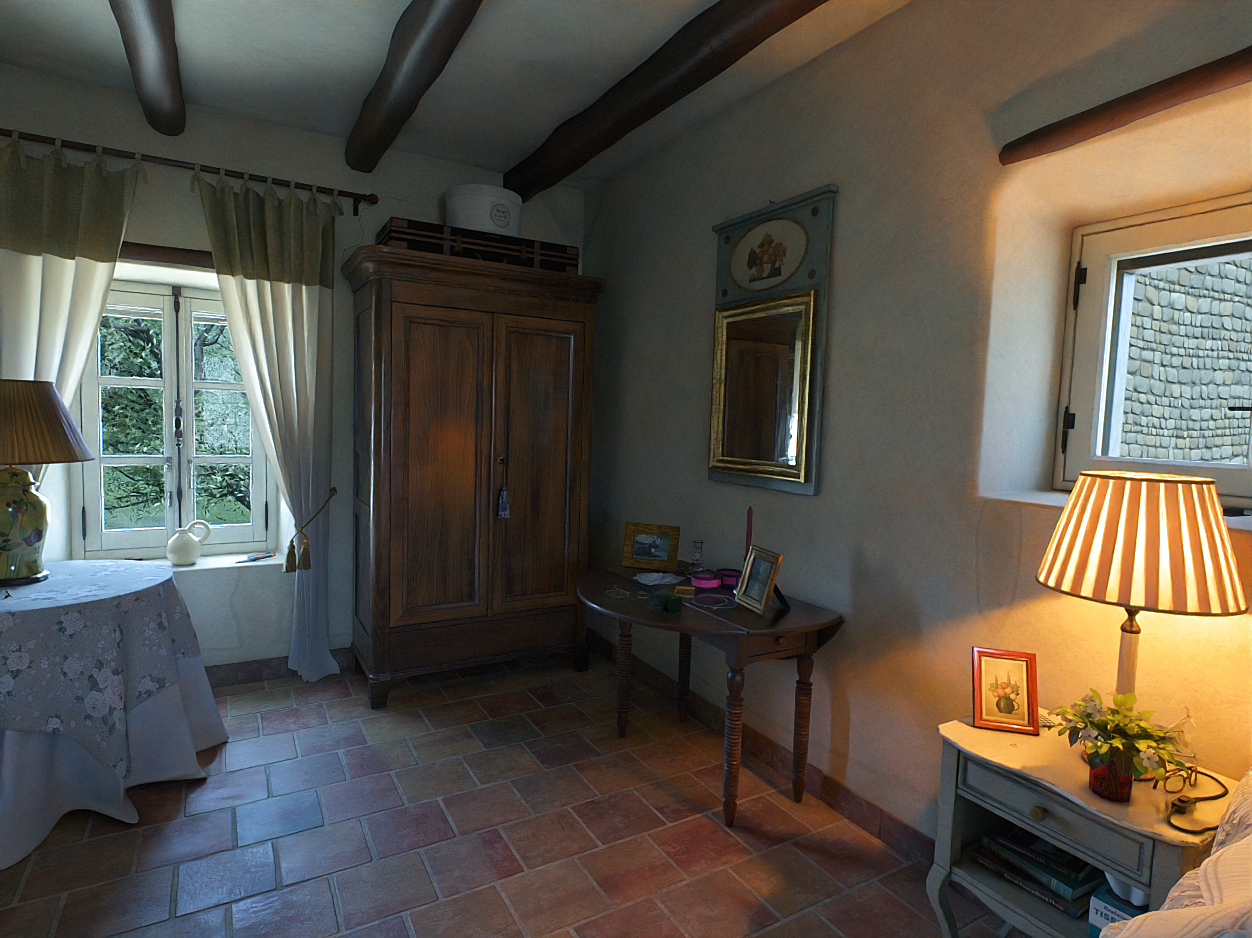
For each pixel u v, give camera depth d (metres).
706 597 2.520
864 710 2.326
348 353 3.495
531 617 3.497
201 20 2.395
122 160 2.971
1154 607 1.307
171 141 3.053
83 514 3.247
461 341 3.212
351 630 3.613
